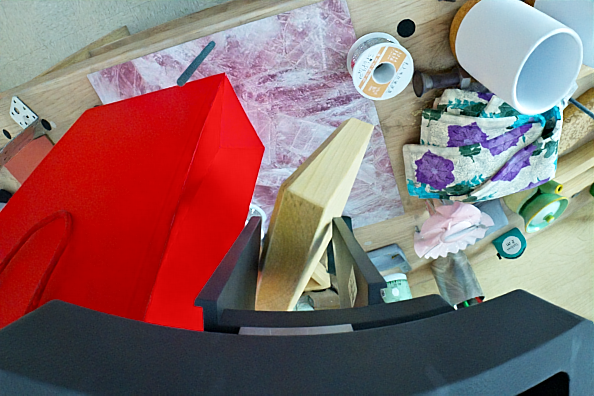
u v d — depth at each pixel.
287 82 0.256
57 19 0.855
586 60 0.189
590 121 0.321
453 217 0.287
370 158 0.302
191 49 0.233
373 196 0.326
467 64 0.224
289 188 0.083
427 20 0.260
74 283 0.070
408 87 0.280
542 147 0.246
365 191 0.320
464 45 0.222
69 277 0.072
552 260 0.412
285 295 0.082
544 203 0.286
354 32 0.250
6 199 0.240
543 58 0.216
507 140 0.254
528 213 0.296
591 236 0.418
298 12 0.237
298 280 0.081
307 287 0.358
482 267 0.459
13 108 0.216
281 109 0.265
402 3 0.251
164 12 0.935
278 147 0.279
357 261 0.062
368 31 0.255
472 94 0.254
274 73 0.252
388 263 0.389
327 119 0.276
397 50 0.232
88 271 0.077
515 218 0.423
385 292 0.388
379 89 0.239
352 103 0.274
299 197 0.082
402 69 0.238
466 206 0.300
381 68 0.262
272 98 0.259
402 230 0.369
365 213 0.336
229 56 0.240
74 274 0.074
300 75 0.256
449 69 0.281
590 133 0.378
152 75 0.234
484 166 0.260
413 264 0.419
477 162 0.260
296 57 0.250
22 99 0.217
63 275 0.072
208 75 0.243
